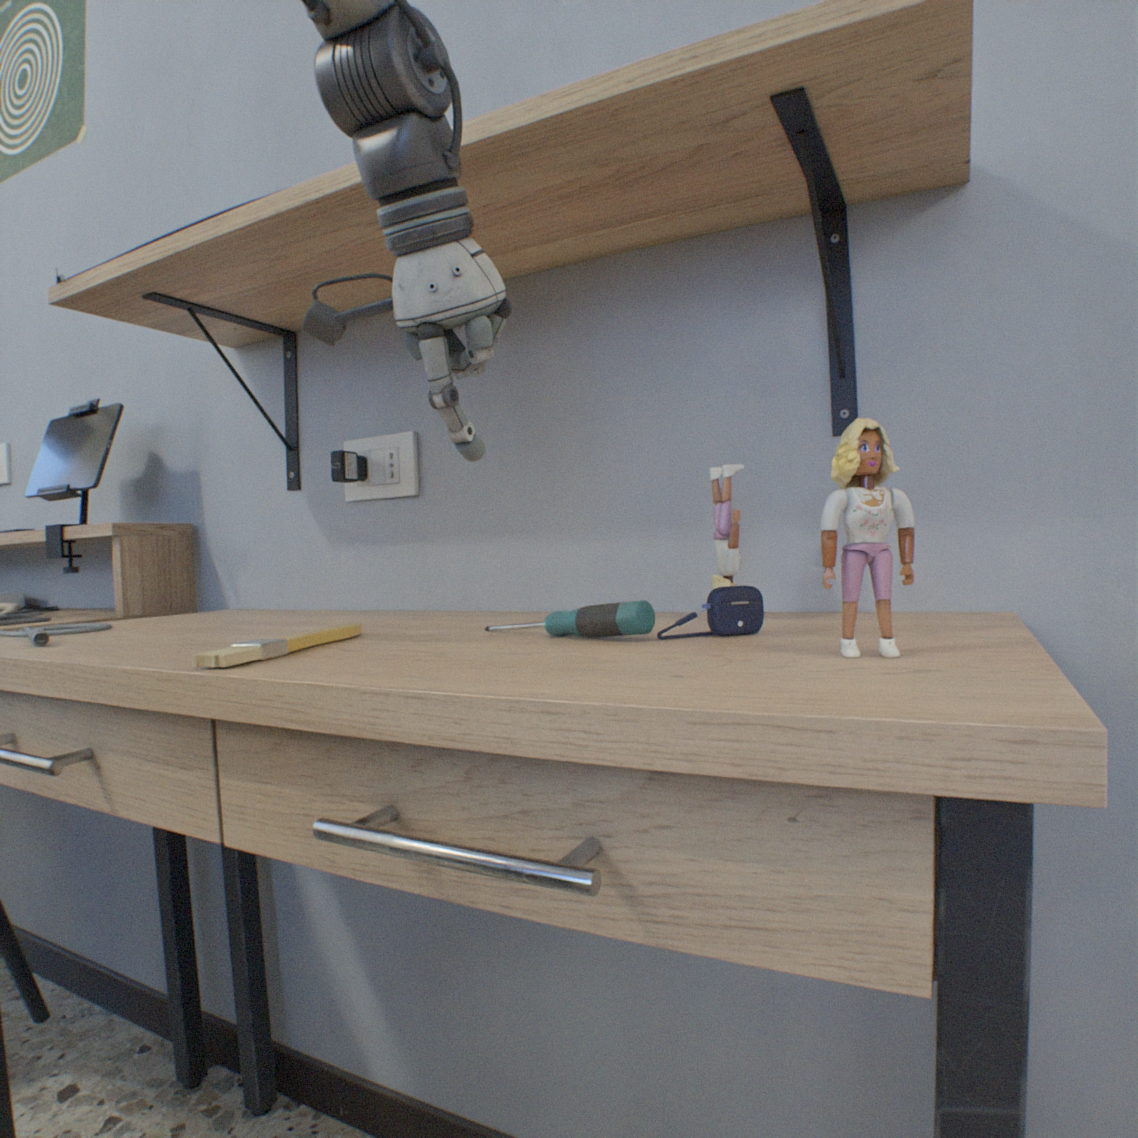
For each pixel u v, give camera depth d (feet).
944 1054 0.982
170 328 3.183
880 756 0.921
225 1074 3.735
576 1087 2.838
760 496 2.436
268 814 1.585
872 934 1.027
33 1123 3.355
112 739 1.850
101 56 4.051
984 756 0.866
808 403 2.354
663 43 2.518
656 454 2.595
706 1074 2.588
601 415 2.684
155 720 1.759
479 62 2.867
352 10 1.335
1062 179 1.997
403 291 1.578
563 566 2.777
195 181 3.676
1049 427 2.045
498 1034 2.999
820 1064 2.401
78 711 1.920
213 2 3.590
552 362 2.767
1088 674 2.022
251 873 3.441
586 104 1.699
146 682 1.604
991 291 2.097
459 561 2.989
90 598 4.218
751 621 1.830
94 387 4.134
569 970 2.831
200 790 1.690
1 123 4.588
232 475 3.596
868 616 2.150
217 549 3.666
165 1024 4.016
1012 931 0.941
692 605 2.557
